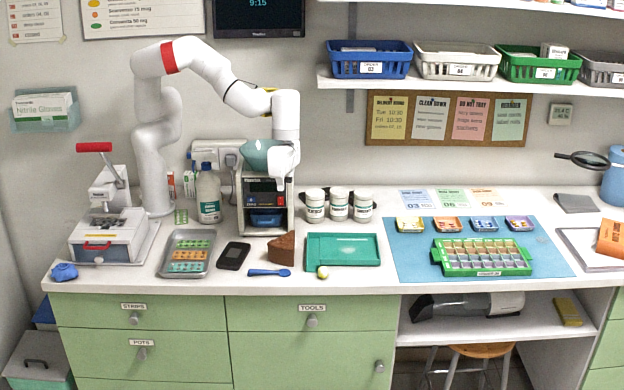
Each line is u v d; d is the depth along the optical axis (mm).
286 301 1574
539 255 1642
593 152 1829
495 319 1757
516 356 2489
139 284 1523
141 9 1754
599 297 1683
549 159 2030
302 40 1822
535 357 2187
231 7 1721
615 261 1586
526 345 2291
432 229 1784
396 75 1671
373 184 2075
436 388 2340
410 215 1869
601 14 1531
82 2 1734
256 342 1646
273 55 1845
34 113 1843
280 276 1563
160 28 1786
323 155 2019
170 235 1755
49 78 1864
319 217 1811
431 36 1816
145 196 1839
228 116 1945
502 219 1839
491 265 1586
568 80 1672
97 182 1608
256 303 1576
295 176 2057
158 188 1827
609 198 1928
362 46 1776
